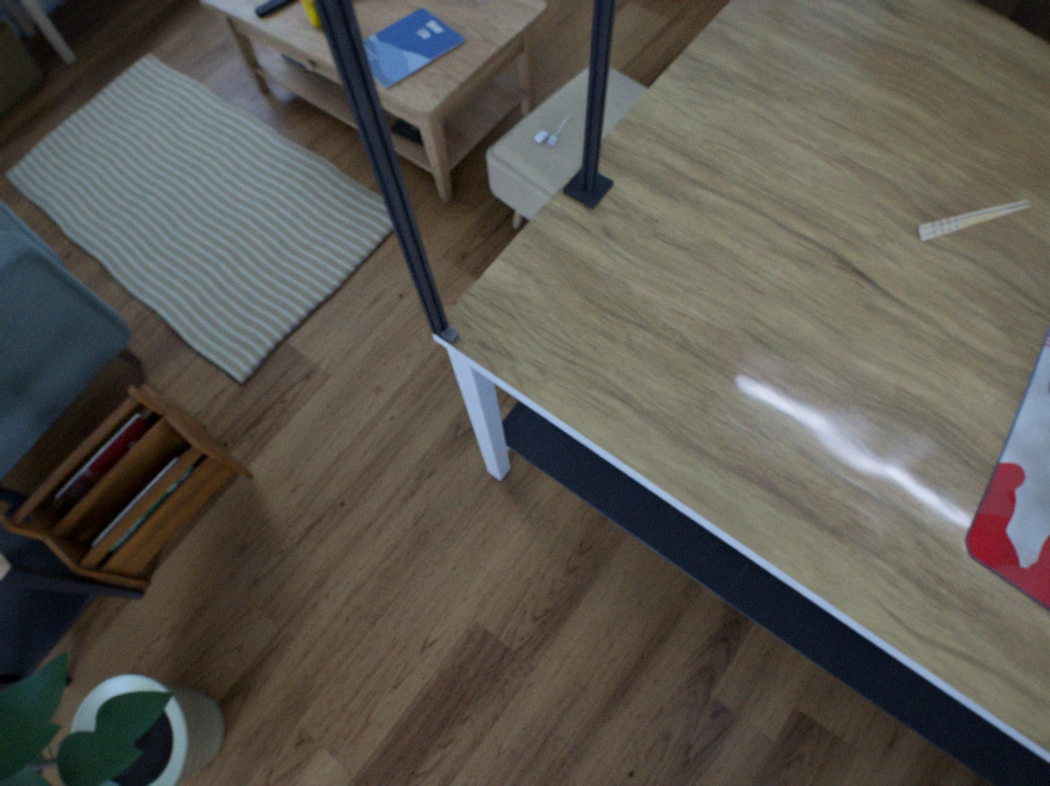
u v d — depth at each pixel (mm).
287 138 2166
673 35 2303
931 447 816
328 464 1707
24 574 1158
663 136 1033
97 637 1544
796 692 1450
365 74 485
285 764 1425
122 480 1450
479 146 2116
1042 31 2327
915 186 983
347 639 1533
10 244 1306
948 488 794
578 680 1482
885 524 781
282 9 1809
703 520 800
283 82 2098
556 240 961
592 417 849
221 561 1615
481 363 886
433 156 1827
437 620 1545
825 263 930
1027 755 1160
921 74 1083
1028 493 784
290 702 1479
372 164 581
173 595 1583
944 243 939
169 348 1862
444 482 1677
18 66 2235
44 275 1361
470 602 1559
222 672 1508
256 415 1769
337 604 1566
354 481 1687
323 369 1817
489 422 1235
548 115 1692
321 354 1836
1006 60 1101
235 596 1580
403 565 1598
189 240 2007
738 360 874
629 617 1532
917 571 756
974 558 756
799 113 1047
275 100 2243
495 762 1418
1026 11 2377
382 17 1769
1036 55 1109
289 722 1462
